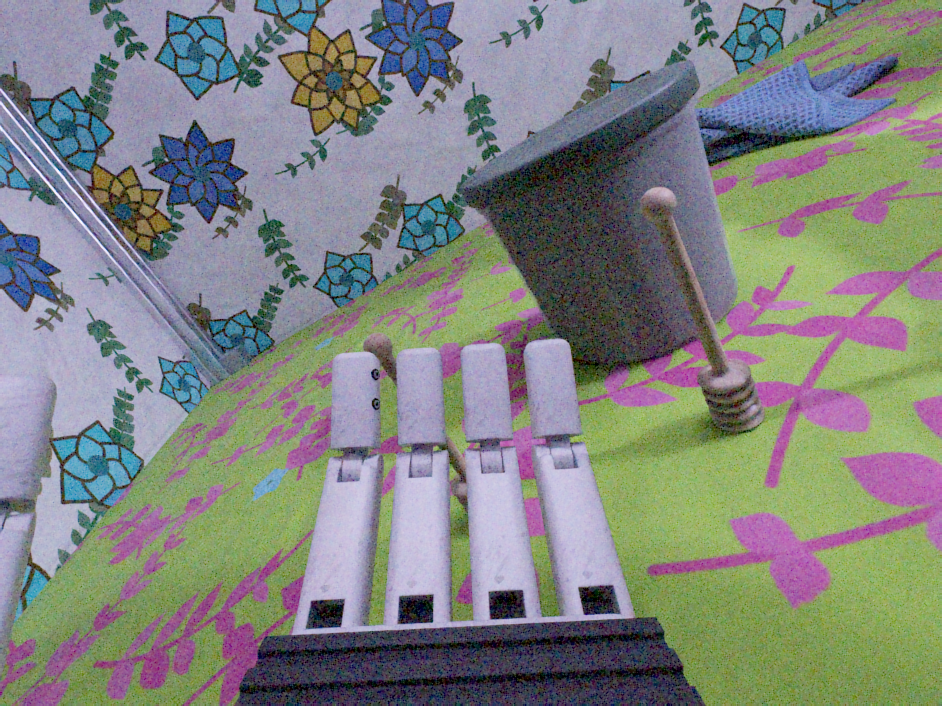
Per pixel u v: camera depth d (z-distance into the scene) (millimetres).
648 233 236
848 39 655
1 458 98
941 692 109
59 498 508
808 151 405
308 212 826
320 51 749
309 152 795
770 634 135
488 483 124
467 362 140
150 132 757
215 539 355
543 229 247
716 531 168
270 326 885
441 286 643
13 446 100
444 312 540
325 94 769
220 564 321
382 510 279
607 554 108
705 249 250
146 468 622
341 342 662
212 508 406
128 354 716
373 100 781
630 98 244
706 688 132
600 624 84
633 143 239
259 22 726
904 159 315
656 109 209
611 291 253
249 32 729
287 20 730
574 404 135
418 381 139
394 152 811
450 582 110
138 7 702
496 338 405
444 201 848
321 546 114
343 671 78
